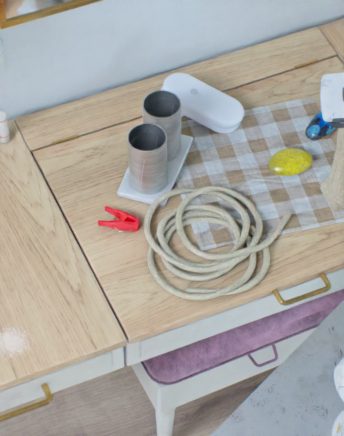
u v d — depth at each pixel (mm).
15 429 2559
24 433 2554
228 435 1856
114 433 2555
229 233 1938
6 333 1833
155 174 1917
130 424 2567
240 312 1936
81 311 1857
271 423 1867
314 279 1946
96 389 2612
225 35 2128
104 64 2061
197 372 2189
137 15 1990
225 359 2197
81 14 1934
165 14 2016
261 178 1999
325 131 2033
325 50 2159
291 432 1859
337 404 1886
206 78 2121
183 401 2287
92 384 2618
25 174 2001
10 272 1895
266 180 1997
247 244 1919
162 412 2287
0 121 1984
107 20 1971
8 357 1812
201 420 2574
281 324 2201
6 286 1880
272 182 1995
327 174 2006
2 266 1901
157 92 1930
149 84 2112
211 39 2121
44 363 1807
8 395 1850
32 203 1968
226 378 2286
